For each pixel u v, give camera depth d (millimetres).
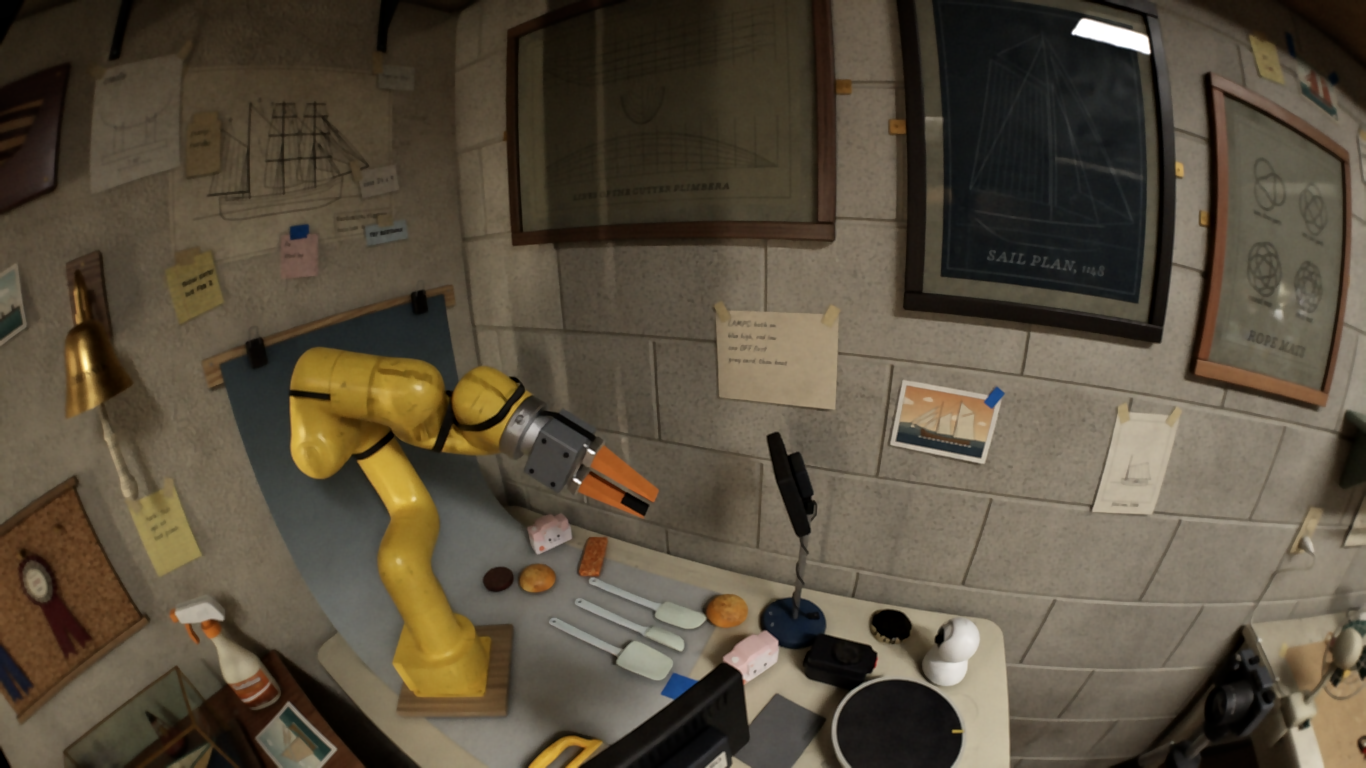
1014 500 643
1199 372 426
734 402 793
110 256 255
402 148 732
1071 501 597
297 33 434
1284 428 356
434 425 496
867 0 479
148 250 320
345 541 702
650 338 821
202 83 313
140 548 322
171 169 320
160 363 371
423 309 833
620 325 833
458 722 545
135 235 291
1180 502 499
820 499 789
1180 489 495
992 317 560
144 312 333
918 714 519
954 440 653
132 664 250
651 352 828
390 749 766
